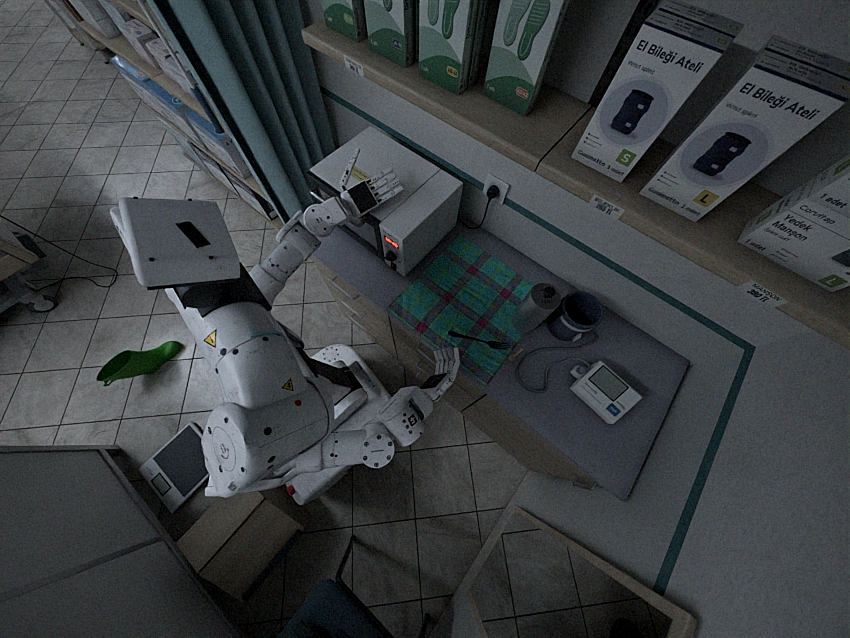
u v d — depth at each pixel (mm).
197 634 1130
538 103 643
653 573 641
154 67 1461
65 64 2896
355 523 1499
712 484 659
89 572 1035
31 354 1782
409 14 604
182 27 809
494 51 574
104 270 2020
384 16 622
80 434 1620
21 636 799
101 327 1861
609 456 866
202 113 1341
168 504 1483
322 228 808
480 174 1001
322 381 774
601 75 611
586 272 1008
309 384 460
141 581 1137
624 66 436
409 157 1010
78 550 1065
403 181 965
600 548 815
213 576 1211
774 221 459
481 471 1609
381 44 673
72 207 2220
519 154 588
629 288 941
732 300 764
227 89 927
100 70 2875
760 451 617
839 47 421
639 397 866
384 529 1493
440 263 1109
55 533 1056
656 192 527
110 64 2917
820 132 484
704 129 429
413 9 605
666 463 812
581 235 916
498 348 978
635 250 837
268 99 1012
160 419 1662
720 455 689
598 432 892
